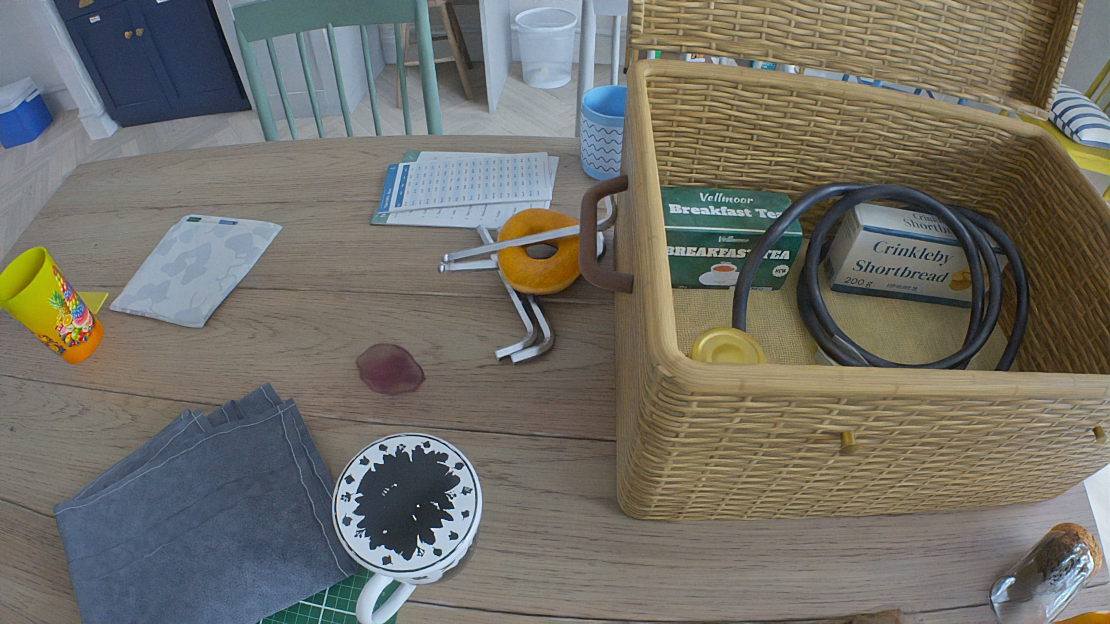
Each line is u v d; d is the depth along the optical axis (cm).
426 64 90.7
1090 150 144.5
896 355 49.2
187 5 170.2
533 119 206.9
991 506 42.3
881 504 39.5
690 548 41.0
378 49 227.5
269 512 38.4
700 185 53.5
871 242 47.5
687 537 41.5
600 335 52.6
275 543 36.7
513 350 50.2
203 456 40.5
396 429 46.3
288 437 43.7
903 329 51.3
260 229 59.9
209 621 32.8
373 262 57.7
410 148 70.3
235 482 39.3
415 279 56.3
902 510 41.1
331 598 37.5
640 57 201.5
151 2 165.4
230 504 38.0
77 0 156.6
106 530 35.9
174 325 52.4
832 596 38.5
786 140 48.3
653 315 26.9
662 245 29.7
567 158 68.9
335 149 70.6
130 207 65.0
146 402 46.8
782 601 38.4
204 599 33.1
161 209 64.3
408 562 29.1
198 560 35.1
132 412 46.0
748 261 46.9
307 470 42.1
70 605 34.4
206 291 53.9
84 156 207.9
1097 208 36.9
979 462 33.1
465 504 31.4
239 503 38.2
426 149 70.1
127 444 44.0
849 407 26.5
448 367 50.1
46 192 192.4
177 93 205.3
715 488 35.8
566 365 50.5
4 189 198.4
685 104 45.9
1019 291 44.6
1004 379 24.9
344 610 37.1
